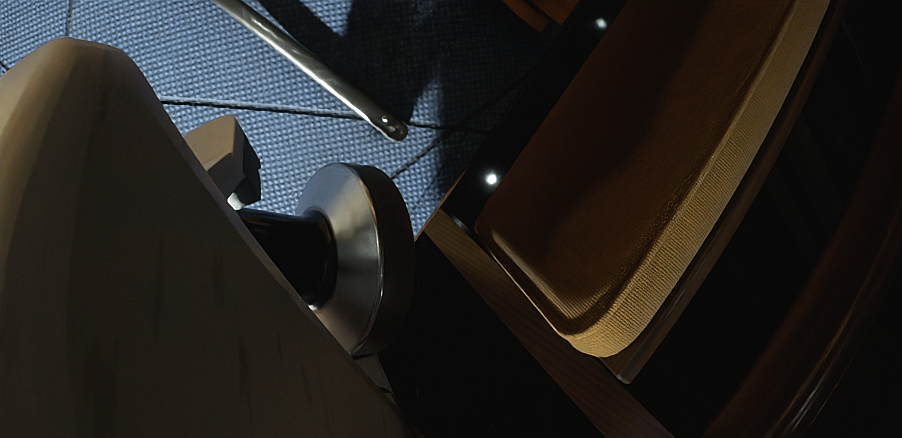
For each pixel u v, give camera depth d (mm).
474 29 207
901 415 640
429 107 211
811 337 189
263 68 186
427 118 213
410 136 213
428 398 1177
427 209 223
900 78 195
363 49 196
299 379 71
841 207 1519
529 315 334
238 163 102
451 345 1149
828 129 1371
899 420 639
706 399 1072
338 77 190
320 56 192
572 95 416
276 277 78
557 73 1027
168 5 165
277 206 205
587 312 243
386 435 108
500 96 218
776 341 207
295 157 201
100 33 158
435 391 1176
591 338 241
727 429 204
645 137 275
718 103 234
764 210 1356
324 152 204
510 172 447
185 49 173
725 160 226
